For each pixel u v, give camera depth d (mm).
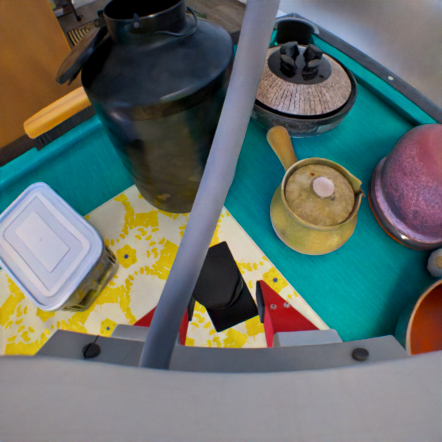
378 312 413
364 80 675
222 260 154
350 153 590
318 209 385
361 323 404
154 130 319
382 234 490
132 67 282
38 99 1040
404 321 346
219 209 52
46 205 388
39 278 326
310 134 559
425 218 398
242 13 2399
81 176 537
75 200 506
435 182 373
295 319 126
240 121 51
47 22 1021
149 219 493
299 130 519
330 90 535
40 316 380
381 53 1716
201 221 51
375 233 491
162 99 286
